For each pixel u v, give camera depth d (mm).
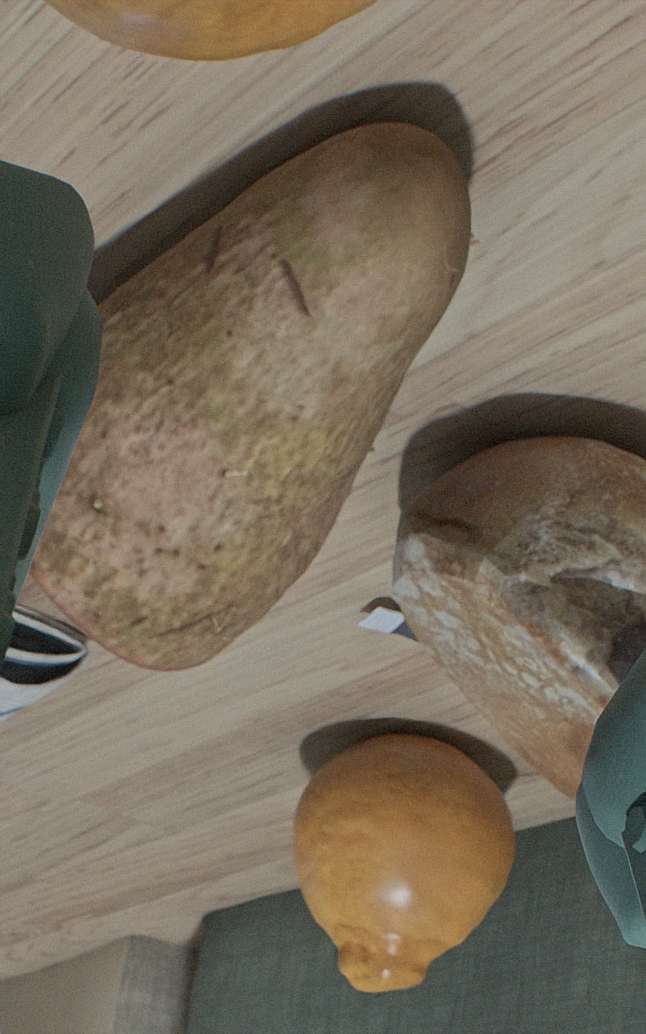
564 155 330
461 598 404
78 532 366
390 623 513
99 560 369
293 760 629
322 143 320
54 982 899
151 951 843
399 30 303
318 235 309
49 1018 886
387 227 303
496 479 396
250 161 342
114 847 734
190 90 323
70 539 368
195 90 323
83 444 355
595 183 337
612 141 325
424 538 402
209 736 617
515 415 417
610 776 118
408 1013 679
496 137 328
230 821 692
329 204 307
